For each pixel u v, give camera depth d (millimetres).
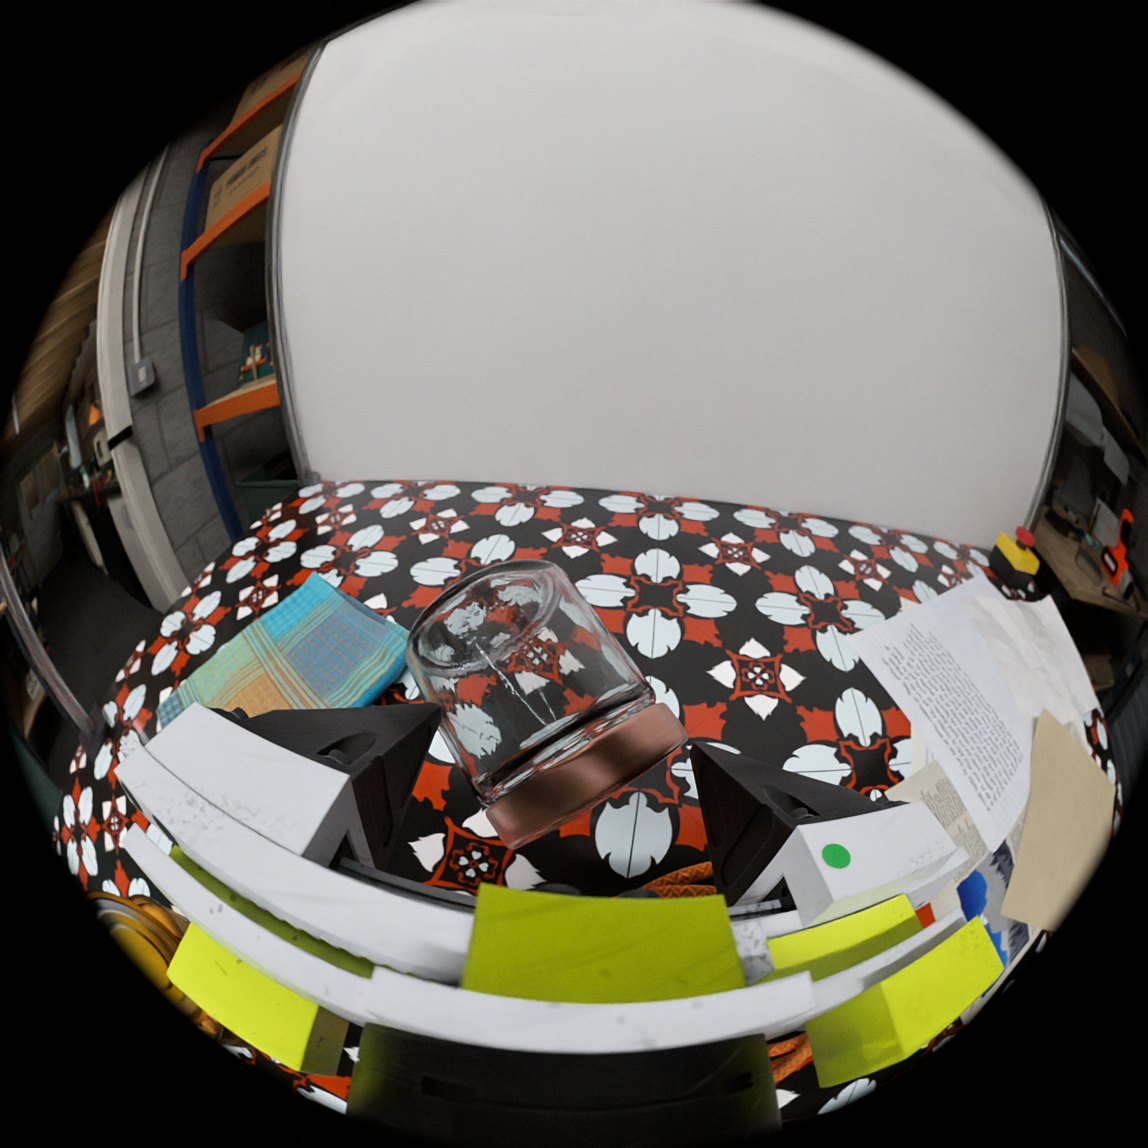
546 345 412
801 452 429
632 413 445
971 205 130
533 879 168
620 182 281
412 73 151
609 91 194
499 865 173
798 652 292
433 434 499
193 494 814
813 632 308
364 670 255
